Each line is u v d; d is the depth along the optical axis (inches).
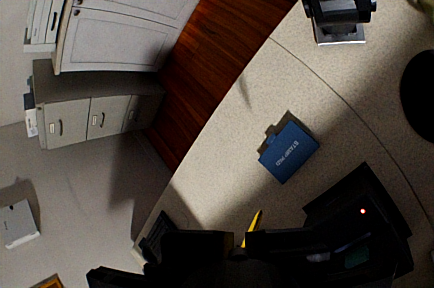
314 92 11.05
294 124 11.91
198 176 19.20
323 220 9.54
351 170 11.03
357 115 9.94
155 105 57.84
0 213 23.82
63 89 33.44
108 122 48.29
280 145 12.90
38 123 30.34
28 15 19.75
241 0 36.19
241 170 16.07
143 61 46.65
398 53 7.10
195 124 55.80
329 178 12.06
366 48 8.20
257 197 15.91
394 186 9.45
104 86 42.61
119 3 27.57
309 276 2.92
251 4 35.39
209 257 3.59
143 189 57.70
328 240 9.59
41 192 36.27
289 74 11.59
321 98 10.92
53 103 29.97
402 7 5.67
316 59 10.25
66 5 19.58
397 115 8.36
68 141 41.16
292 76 11.52
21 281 21.51
